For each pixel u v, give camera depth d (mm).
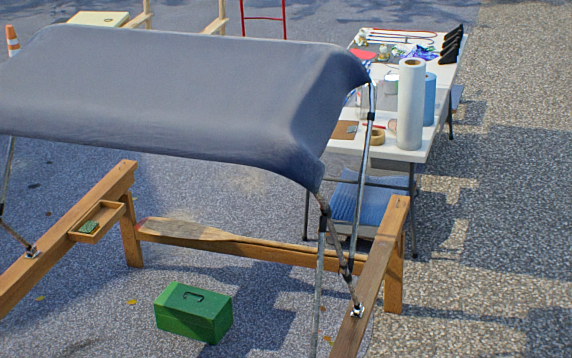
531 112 5827
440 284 4073
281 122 2256
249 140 2142
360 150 3877
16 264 3336
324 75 2576
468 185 4941
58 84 2614
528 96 6079
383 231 3434
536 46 7005
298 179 2108
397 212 3564
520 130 5578
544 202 4727
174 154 2156
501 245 4356
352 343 2812
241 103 2417
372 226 4334
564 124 5629
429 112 4020
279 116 2291
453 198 4813
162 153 2165
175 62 2743
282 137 2158
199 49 2828
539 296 3956
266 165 2088
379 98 4395
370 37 5280
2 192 3142
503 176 5021
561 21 7549
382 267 3203
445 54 4770
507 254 4280
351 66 2707
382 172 4861
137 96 2496
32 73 2712
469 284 4063
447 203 4765
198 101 2444
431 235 4471
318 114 2459
